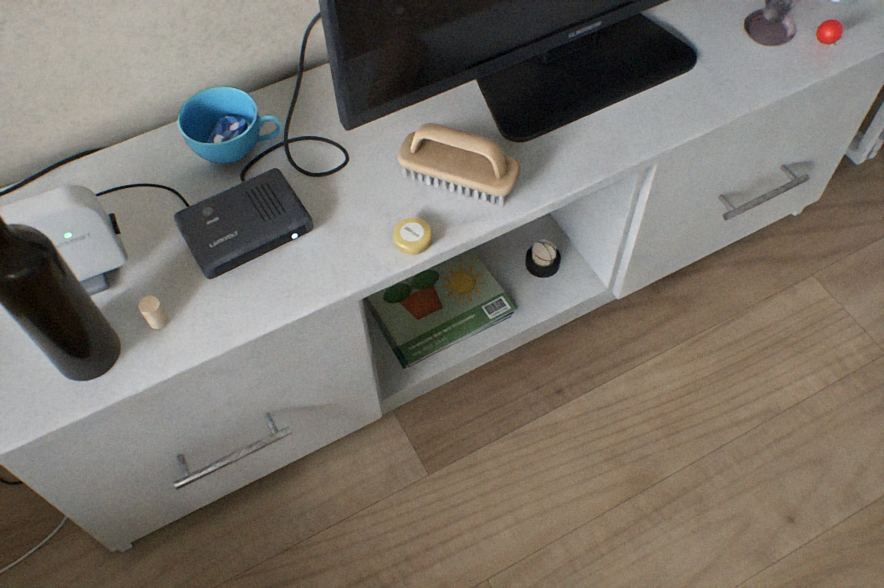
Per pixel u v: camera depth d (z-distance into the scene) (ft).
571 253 4.998
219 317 3.348
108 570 4.341
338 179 3.705
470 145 3.444
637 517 4.421
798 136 4.398
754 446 4.612
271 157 3.781
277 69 4.036
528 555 4.331
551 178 3.681
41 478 3.386
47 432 3.109
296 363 3.672
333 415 4.228
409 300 4.790
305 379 3.816
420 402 4.796
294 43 3.968
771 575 4.251
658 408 4.743
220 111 3.804
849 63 4.006
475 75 3.695
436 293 4.811
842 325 4.994
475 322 4.705
